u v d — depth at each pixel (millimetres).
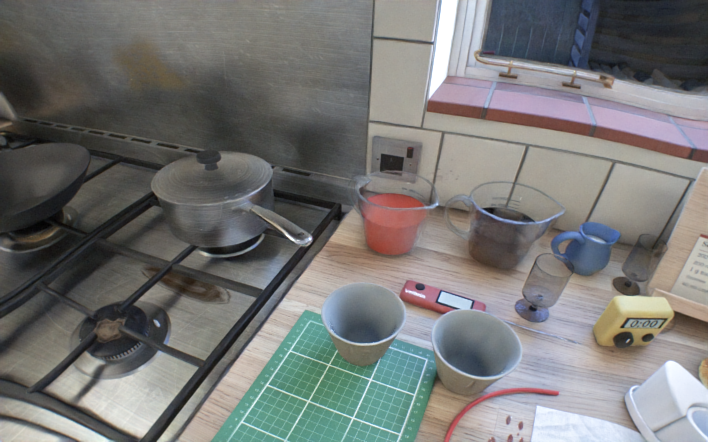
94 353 462
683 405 335
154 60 761
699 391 342
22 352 476
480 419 397
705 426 354
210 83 750
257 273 628
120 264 635
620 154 571
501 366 400
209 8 652
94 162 931
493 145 625
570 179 614
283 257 661
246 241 689
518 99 637
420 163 690
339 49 623
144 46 748
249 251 672
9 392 399
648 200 585
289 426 384
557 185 628
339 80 655
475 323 430
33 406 420
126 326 502
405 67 599
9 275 594
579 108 615
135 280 606
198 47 709
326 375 435
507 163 635
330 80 661
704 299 495
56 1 752
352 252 615
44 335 500
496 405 410
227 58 703
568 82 670
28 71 920
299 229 479
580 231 558
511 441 373
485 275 580
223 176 598
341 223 680
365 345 383
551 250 632
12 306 501
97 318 509
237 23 654
